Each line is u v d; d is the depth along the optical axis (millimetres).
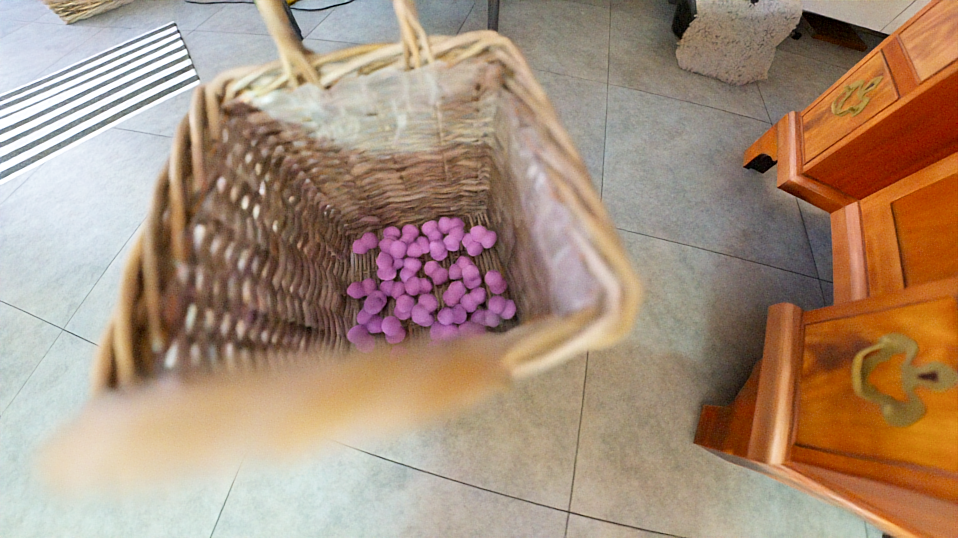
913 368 241
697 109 827
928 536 277
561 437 468
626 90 853
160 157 723
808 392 336
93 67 922
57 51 989
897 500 239
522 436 468
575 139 756
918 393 230
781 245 630
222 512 410
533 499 430
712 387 500
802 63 984
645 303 567
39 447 431
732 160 741
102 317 535
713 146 761
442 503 427
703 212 664
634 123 790
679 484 437
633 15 1068
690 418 479
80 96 849
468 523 416
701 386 501
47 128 778
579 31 997
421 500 428
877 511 291
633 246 621
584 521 418
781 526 407
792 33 1050
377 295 502
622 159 729
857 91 453
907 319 264
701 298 573
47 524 386
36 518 389
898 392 245
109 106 821
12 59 973
